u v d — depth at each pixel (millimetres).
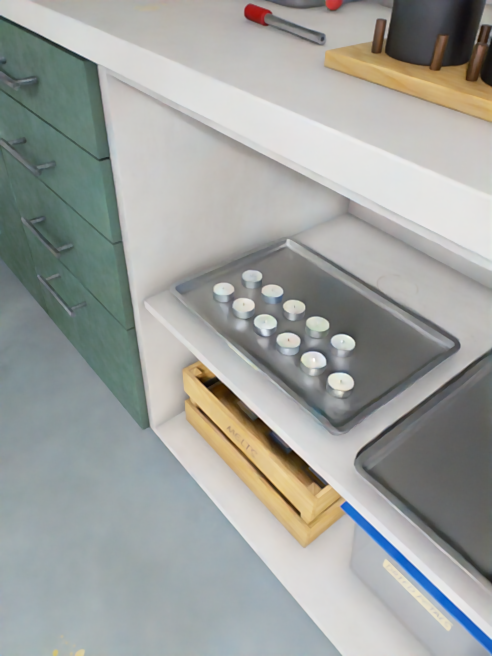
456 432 719
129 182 779
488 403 761
